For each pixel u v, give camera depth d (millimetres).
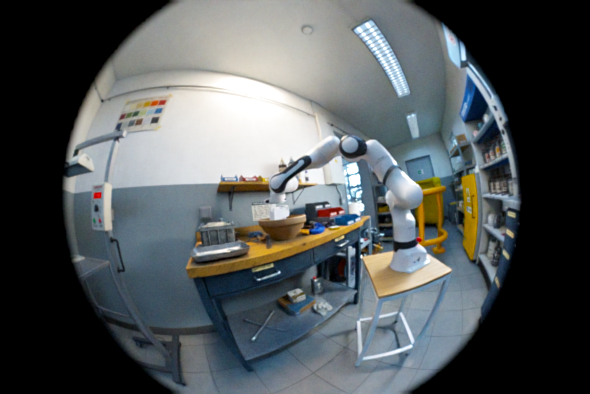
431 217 2088
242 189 951
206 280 365
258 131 1172
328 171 1559
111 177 216
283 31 581
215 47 587
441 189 910
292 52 873
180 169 744
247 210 1024
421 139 2648
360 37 519
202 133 859
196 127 826
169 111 661
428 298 506
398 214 475
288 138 1376
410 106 1504
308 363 367
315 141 1635
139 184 523
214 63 794
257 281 481
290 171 627
